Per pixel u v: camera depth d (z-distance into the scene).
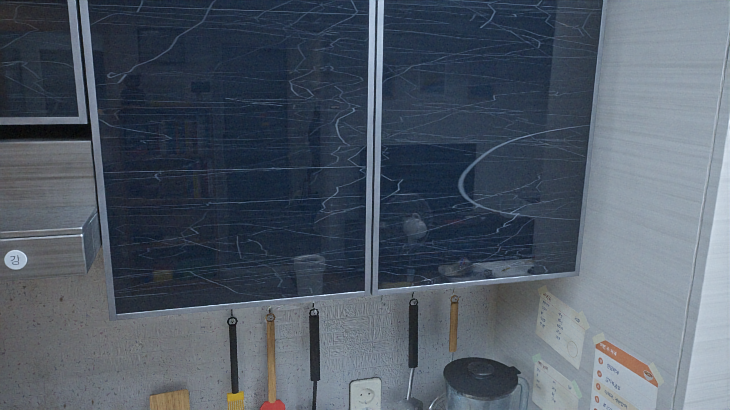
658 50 0.867
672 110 0.847
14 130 0.842
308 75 0.799
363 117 0.834
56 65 0.711
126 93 0.740
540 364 1.215
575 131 0.938
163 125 0.761
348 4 0.792
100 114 0.737
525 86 0.895
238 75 0.773
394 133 0.853
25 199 0.739
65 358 1.127
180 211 0.792
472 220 0.922
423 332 1.341
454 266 0.932
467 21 0.845
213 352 1.209
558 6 0.880
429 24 0.830
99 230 0.770
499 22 0.859
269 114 0.796
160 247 0.796
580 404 1.092
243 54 0.769
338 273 0.879
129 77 0.737
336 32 0.796
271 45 0.776
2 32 0.687
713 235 0.798
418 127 0.861
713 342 0.845
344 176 0.846
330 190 0.845
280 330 1.240
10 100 0.706
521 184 0.932
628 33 0.924
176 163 0.776
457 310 1.296
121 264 0.786
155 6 0.727
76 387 1.146
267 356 1.198
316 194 0.841
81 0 0.702
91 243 0.707
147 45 0.734
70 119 0.728
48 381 1.128
